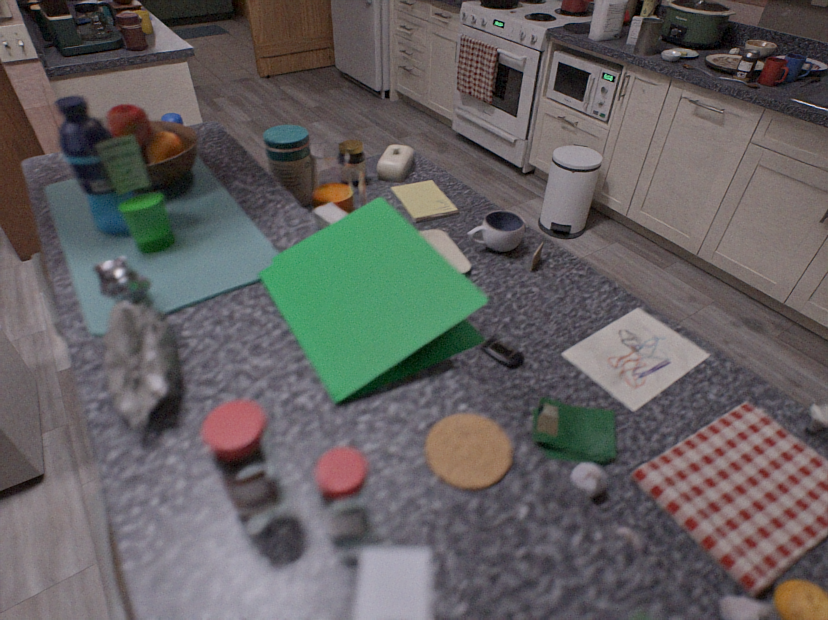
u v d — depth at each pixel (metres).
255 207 1.010
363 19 4.194
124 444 0.606
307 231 0.951
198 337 0.740
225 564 0.507
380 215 0.852
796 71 2.232
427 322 0.693
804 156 2.117
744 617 0.622
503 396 0.924
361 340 0.700
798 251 2.264
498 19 3.140
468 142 3.911
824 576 0.702
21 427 1.732
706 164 2.469
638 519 0.757
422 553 0.385
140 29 2.392
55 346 2.245
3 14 1.834
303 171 1.338
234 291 0.818
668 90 2.494
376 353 0.680
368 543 0.525
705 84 2.301
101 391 0.664
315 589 0.491
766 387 0.952
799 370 2.225
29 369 2.050
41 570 1.554
